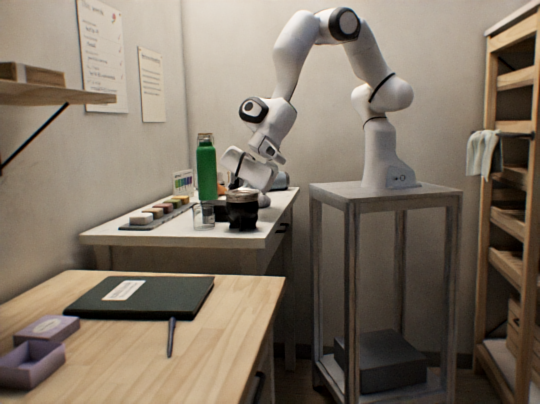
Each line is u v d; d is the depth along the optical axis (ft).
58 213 3.735
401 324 6.431
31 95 2.332
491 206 6.154
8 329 2.674
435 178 6.341
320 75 6.385
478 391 6.117
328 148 6.523
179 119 6.480
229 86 6.623
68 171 3.871
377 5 6.119
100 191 4.379
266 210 4.819
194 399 1.943
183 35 6.620
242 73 6.562
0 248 3.104
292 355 6.705
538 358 5.207
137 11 5.165
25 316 2.855
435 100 6.183
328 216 6.676
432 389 5.380
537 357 5.230
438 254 6.496
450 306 5.197
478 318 6.379
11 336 2.582
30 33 3.403
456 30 6.005
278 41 4.538
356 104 5.423
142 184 5.290
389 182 5.233
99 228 4.153
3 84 2.139
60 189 3.761
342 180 6.561
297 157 6.618
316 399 6.030
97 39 4.305
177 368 2.196
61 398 1.975
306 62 6.389
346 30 4.503
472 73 6.054
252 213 3.898
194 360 2.267
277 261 6.914
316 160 6.578
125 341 2.487
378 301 6.748
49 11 3.622
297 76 4.711
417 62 6.146
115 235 3.888
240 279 3.439
